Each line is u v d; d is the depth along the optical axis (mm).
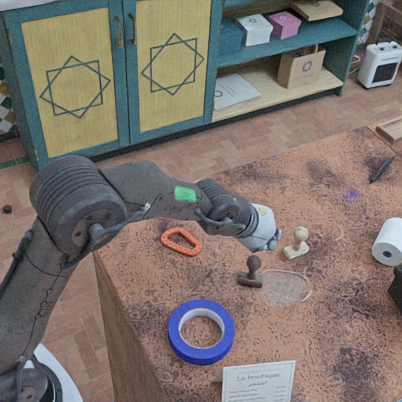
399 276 955
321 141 1320
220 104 2780
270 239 912
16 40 1916
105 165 2569
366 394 864
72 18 1967
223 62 2498
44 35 1960
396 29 3205
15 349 642
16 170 2514
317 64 2925
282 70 2912
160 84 2375
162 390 861
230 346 898
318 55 2879
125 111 2376
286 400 786
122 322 1099
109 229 573
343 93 3108
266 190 1187
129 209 610
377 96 3103
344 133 1347
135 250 1049
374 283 1021
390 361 907
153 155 2638
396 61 3047
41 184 574
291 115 2930
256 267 954
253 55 2556
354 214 1148
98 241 593
